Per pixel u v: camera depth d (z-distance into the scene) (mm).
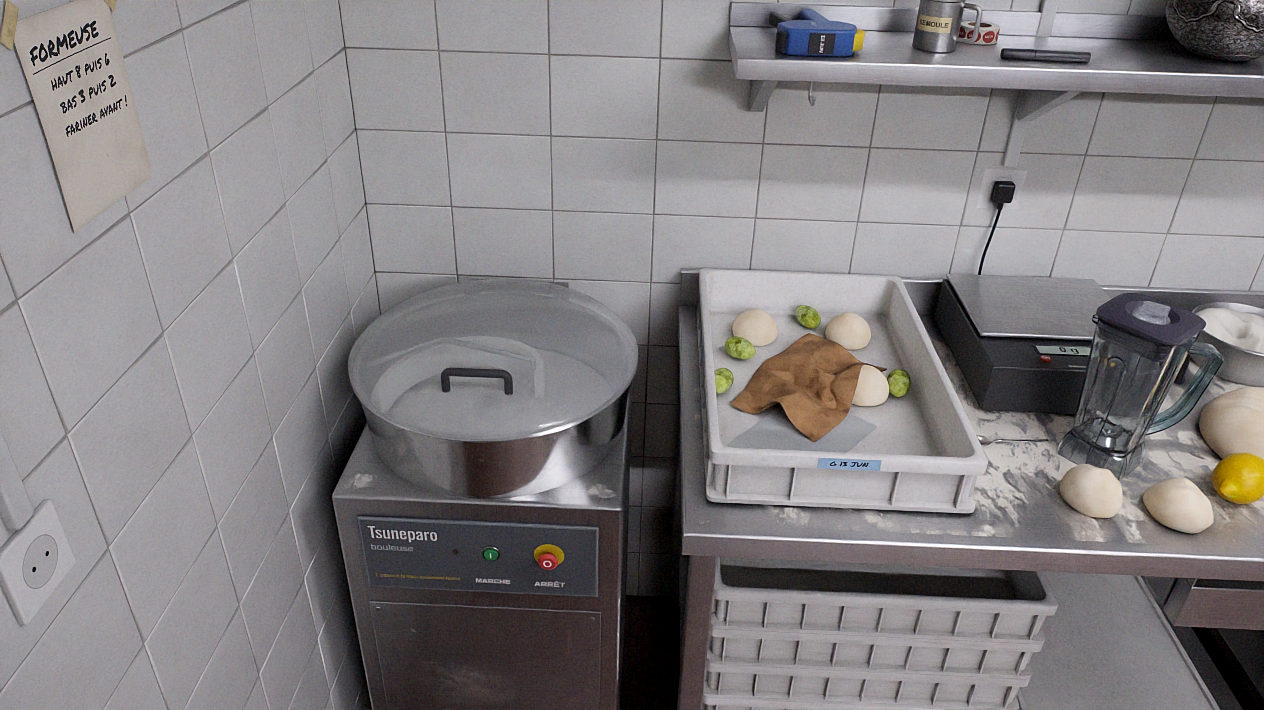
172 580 1128
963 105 1679
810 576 1744
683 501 1367
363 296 1838
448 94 1706
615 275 1889
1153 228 1789
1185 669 1901
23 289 838
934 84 1425
